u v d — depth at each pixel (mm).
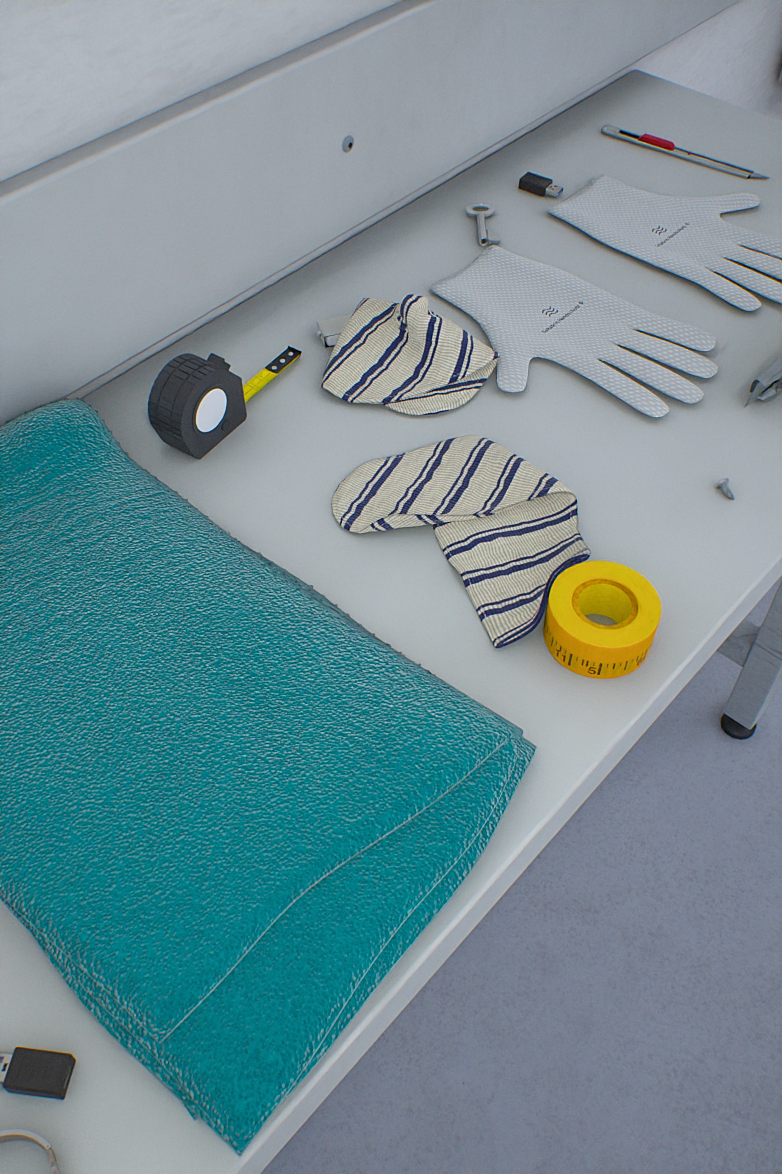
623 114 1021
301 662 569
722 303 820
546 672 592
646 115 1020
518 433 722
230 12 673
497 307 809
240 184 731
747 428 725
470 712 552
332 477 693
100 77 627
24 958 487
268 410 737
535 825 531
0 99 587
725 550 652
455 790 524
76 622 590
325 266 852
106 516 639
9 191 604
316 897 488
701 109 1028
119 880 488
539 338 783
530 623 598
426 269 849
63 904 480
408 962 486
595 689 584
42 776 523
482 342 787
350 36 740
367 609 621
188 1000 452
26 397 687
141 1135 439
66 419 671
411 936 483
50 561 619
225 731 543
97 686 561
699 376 754
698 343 774
